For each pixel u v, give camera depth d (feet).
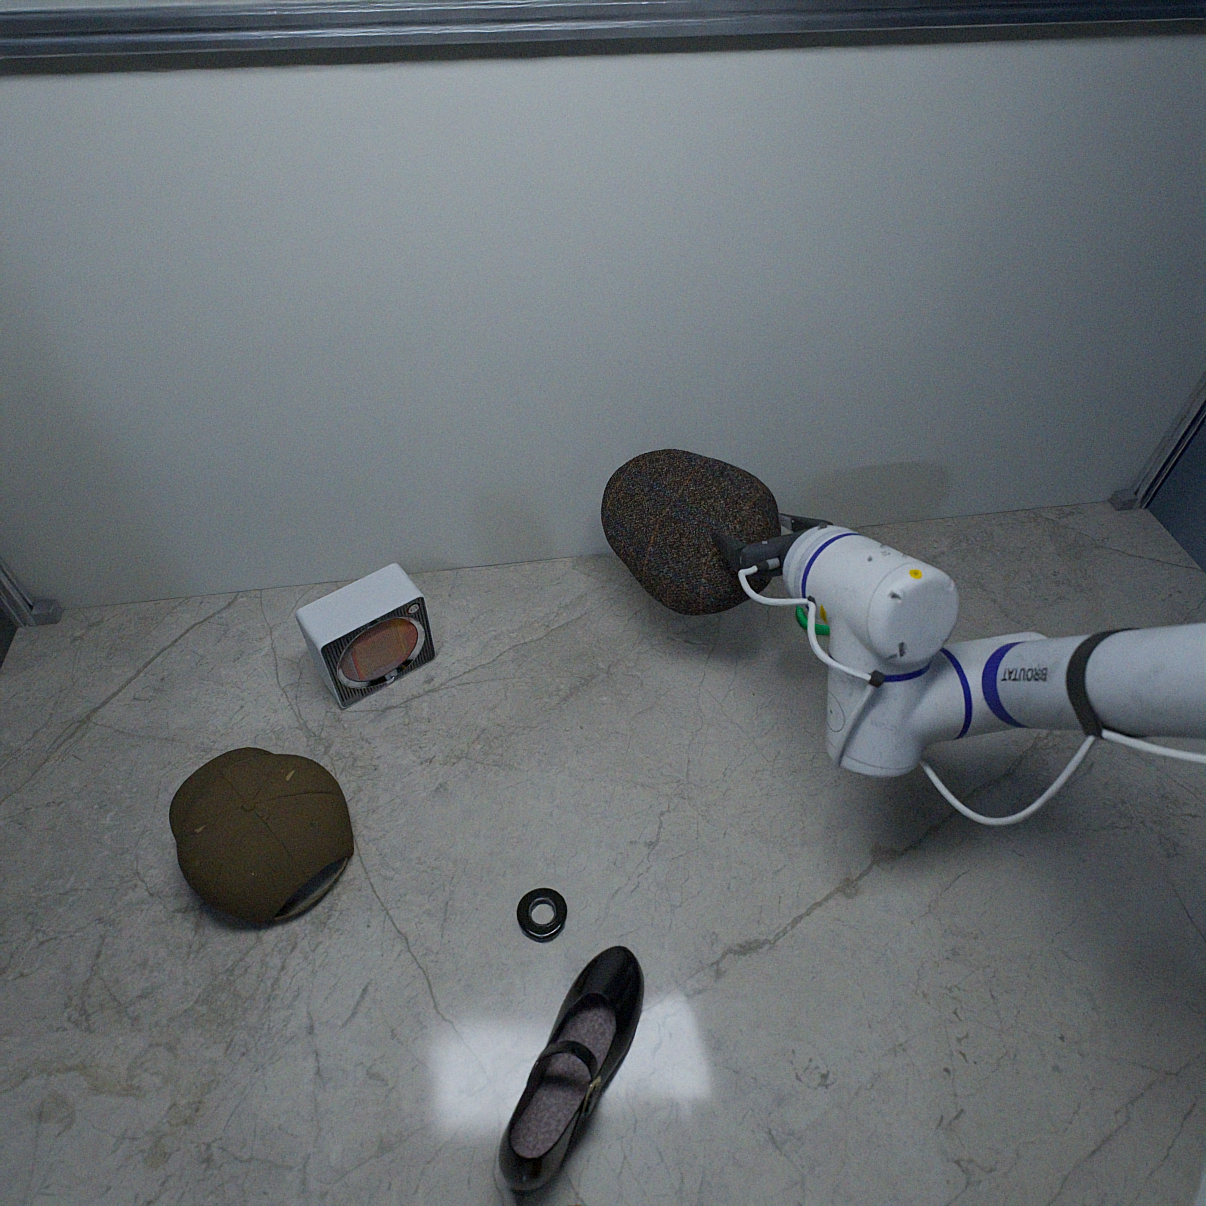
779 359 3.769
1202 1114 2.760
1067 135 3.212
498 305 3.361
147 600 4.251
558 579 4.391
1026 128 3.167
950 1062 2.857
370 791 3.535
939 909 3.218
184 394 3.433
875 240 3.411
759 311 3.570
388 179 2.943
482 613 4.224
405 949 3.094
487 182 3.003
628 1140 2.693
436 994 2.988
